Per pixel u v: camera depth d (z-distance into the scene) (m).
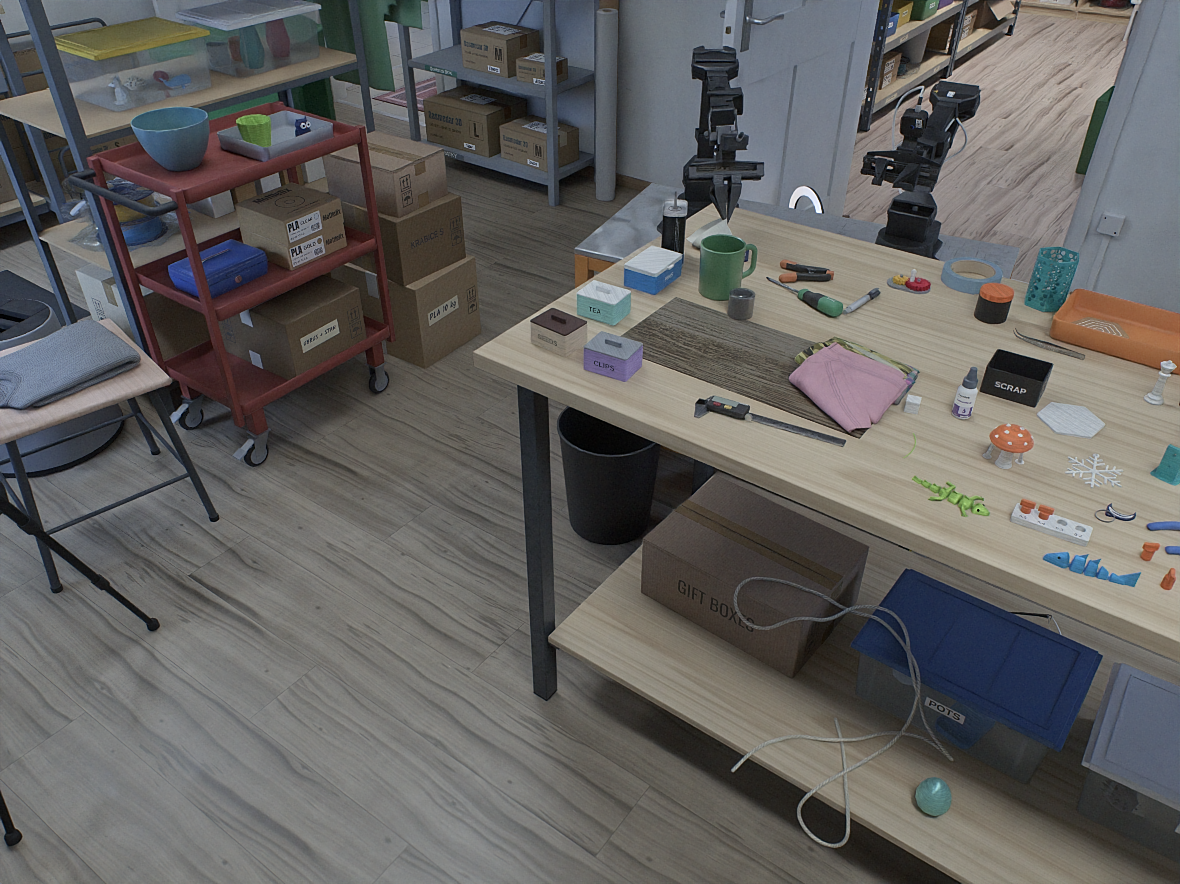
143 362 2.428
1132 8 6.954
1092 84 5.796
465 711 2.124
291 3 3.040
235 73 2.985
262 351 2.844
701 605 1.991
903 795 1.710
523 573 2.471
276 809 1.936
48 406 2.270
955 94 2.184
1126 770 1.583
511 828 1.899
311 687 2.180
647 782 1.980
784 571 1.933
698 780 1.984
